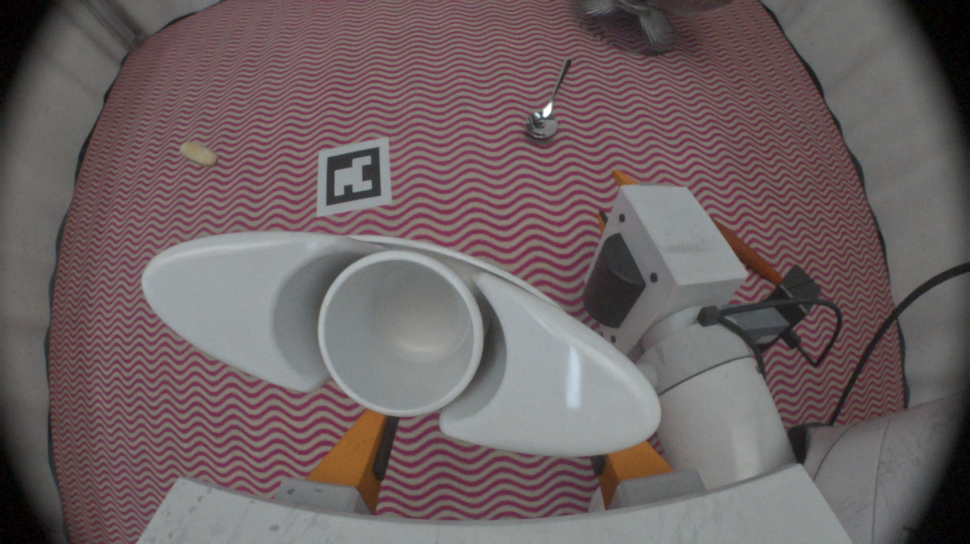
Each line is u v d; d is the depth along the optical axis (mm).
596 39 472
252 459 331
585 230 395
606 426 64
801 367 354
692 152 424
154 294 58
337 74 452
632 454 71
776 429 133
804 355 211
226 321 67
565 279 382
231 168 418
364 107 436
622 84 449
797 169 426
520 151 419
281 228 396
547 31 473
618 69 456
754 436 132
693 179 414
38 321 333
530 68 452
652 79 454
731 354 161
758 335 210
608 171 414
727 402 148
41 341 343
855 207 414
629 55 465
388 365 116
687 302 189
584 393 66
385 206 401
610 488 69
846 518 61
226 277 66
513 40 467
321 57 463
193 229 397
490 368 96
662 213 208
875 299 375
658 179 413
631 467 67
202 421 339
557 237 393
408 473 334
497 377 82
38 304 339
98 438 320
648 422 61
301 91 446
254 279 69
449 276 84
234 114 441
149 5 454
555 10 488
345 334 98
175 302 61
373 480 76
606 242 226
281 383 75
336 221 397
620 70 456
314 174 412
